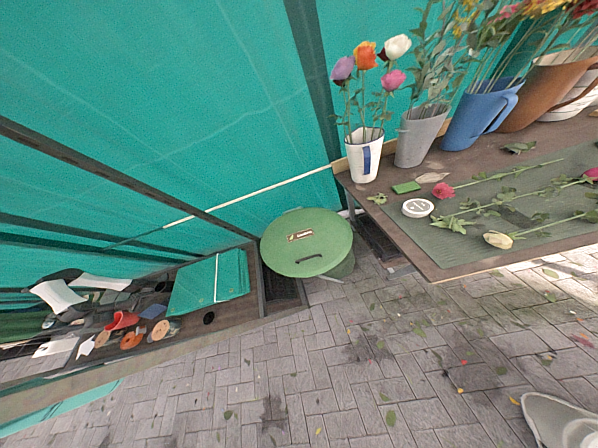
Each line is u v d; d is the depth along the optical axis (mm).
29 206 783
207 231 1324
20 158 586
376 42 521
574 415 565
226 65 512
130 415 1128
